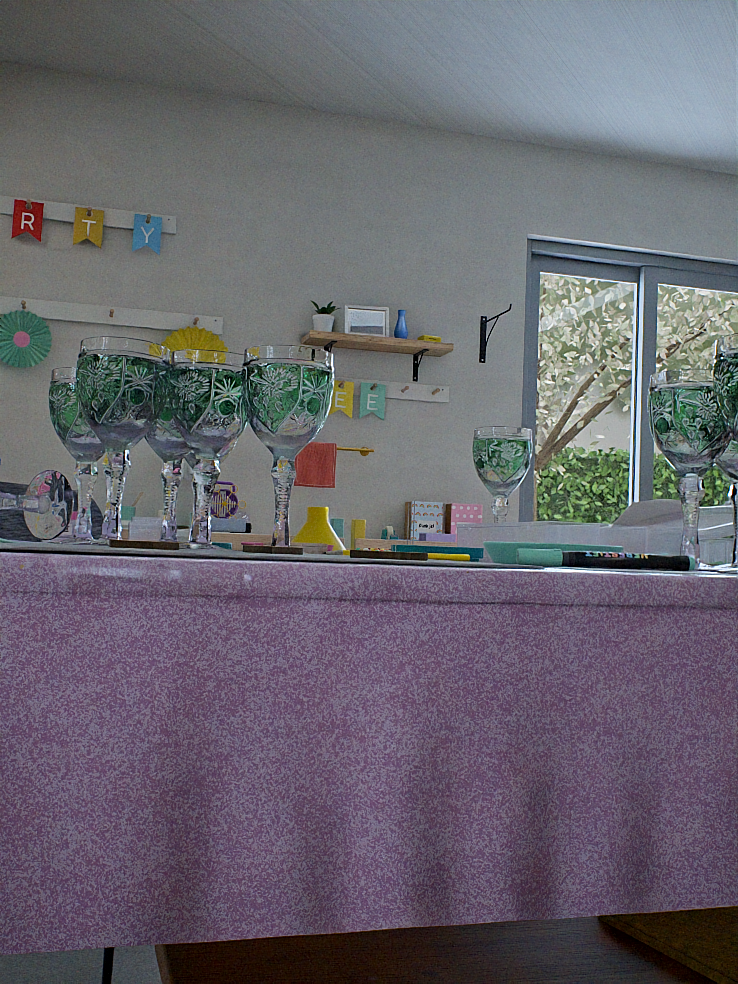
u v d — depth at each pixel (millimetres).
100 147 4085
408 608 563
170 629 528
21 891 500
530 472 4670
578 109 4230
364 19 3575
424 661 563
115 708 516
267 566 543
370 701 554
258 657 540
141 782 515
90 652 516
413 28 3624
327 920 542
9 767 502
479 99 4171
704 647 611
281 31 3680
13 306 3959
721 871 595
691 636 610
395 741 553
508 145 4564
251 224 4239
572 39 3659
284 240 4275
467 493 4456
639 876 590
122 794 512
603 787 586
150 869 512
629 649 598
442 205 4470
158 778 519
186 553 567
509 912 559
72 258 4042
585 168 4663
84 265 4053
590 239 4658
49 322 4010
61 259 4031
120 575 521
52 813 506
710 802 601
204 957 792
